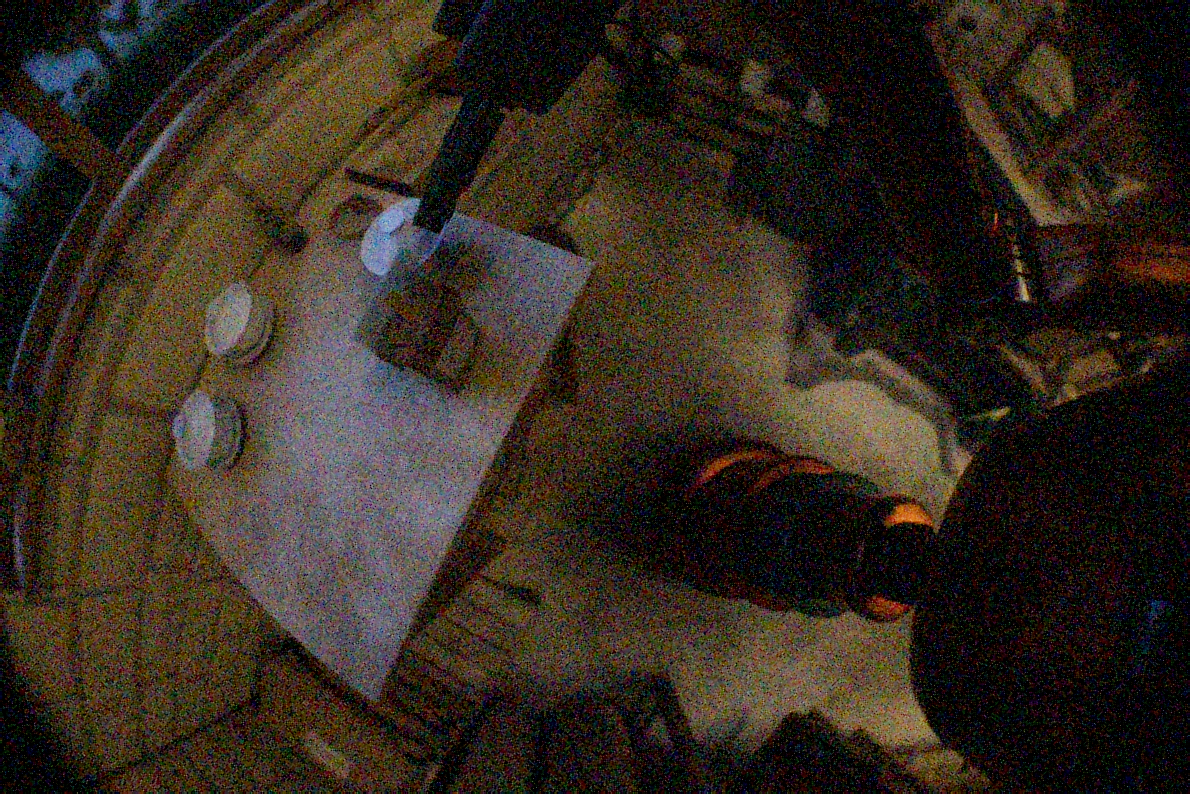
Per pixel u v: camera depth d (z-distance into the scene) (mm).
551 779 578
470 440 332
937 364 1010
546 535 1118
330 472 326
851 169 938
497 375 348
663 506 1031
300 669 597
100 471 212
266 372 359
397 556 303
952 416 1141
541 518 1134
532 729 847
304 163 405
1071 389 971
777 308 1307
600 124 1435
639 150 1550
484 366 351
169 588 332
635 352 1275
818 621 973
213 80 222
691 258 1374
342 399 346
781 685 910
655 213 1438
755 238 1398
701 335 1285
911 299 712
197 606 400
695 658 975
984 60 538
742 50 1005
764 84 1033
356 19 322
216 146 261
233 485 321
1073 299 92
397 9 367
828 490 535
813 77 88
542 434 1130
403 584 295
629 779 565
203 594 418
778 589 531
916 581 289
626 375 1254
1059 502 94
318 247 404
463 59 127
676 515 944
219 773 262
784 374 1233
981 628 116
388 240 308
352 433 336
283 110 323
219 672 445
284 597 286
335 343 364
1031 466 136
